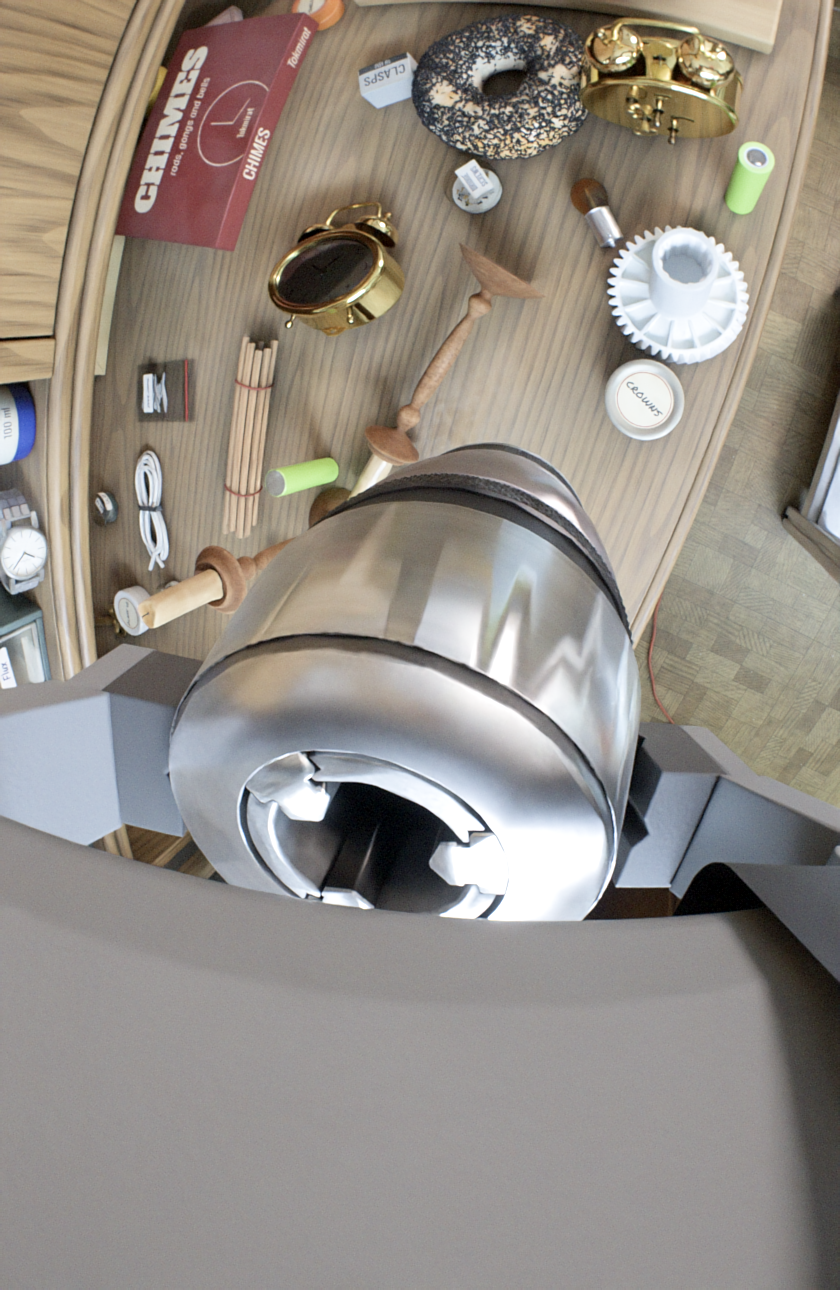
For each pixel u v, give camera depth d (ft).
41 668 1.064
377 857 0.178
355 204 0.984
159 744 0.172
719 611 3.117
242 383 1.199
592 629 0.166
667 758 0.194
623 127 0.750
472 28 0.668
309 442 1.285
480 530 0.175
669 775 0.184
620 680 0.167
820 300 2.212
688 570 3.114
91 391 0.828
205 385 1.346
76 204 0.601
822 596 2.801
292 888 0.168
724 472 2.823
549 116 0.718
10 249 0.537
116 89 0.506
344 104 0.912
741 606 3.047
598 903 4.054
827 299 2.191
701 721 3.408
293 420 1.280
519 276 0.960
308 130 0.968
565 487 0.369
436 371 1.004
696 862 0.188
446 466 0.255
